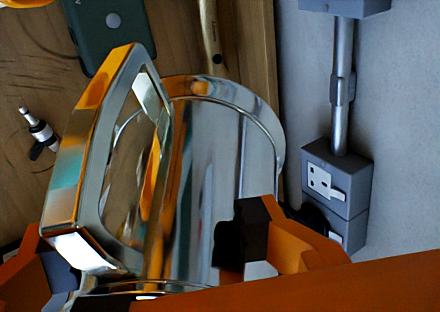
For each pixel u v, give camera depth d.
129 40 0.415
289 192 0.642
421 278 0.092
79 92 0.440
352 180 0.434
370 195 0.476
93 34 0.391
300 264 0.109
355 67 0.415
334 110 0.432
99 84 0.131
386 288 0.089
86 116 0.117
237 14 0.506
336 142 0.453
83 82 0.438
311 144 0.492
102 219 0.148
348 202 0.452
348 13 0.343
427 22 0.328
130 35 0.414
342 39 0.384
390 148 0.419
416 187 0.410
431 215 0.408
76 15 0.376
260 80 0.522
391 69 0.377
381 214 0.473
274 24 0.501
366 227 0.503
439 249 0.102
